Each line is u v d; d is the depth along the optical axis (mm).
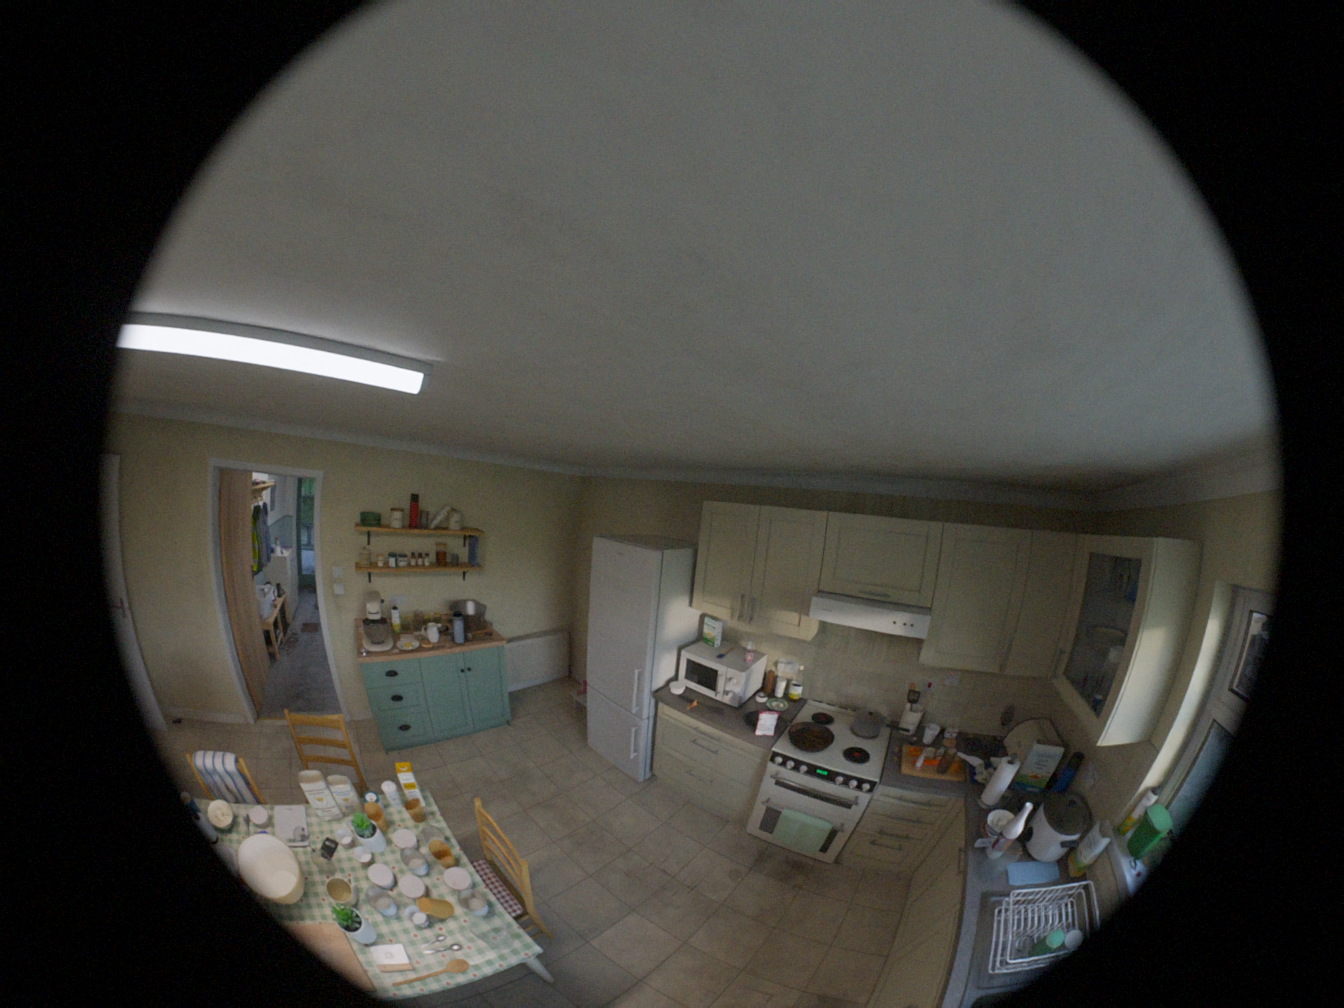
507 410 1068
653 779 1971
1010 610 1069
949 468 1185
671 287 363
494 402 960
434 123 89
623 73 91
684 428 1176
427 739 1604
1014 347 296
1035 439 584
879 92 78
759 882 1035
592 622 2212
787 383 640
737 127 137
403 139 90
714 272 325
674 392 785
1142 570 376
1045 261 143
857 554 1582
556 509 3252
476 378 721
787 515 1820
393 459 1926
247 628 927
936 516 1596
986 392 453
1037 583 997
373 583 1795
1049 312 200
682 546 2211
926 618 1223
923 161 120
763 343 487
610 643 2092
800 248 263
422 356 552
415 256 246
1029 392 389
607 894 890
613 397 865
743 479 2344
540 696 2838
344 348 416
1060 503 1119
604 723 2101
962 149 93
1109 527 818
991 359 349
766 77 90
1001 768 699
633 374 683
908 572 1418
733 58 78
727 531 2044
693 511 2588
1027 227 123
